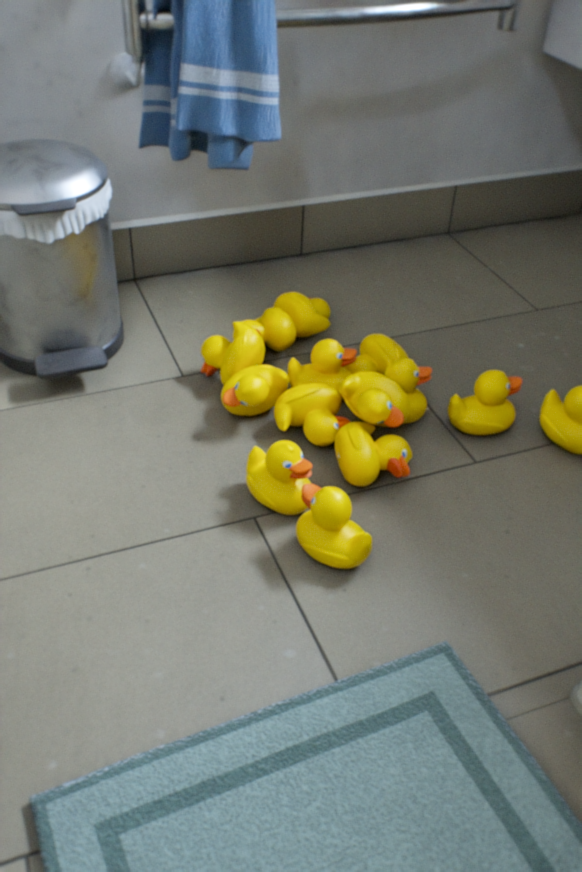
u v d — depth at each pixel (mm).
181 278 1420
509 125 1511
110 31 1175
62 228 1055
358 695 791
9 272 1087
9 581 893
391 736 762
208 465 1051
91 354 1154
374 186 1483
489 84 1446
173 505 993
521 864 677
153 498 1001
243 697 794
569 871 673
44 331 1139
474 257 1523
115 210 1334
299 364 1148
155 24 1091
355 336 1299
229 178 1373
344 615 875
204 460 1058
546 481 1051
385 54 1344
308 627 863
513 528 984
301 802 710
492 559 945
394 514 995
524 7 1384
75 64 1184
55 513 975
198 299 1368
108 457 1055
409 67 1372
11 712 773
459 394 1189
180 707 783
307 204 1445
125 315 1321
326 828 694
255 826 693
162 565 919
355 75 1346
